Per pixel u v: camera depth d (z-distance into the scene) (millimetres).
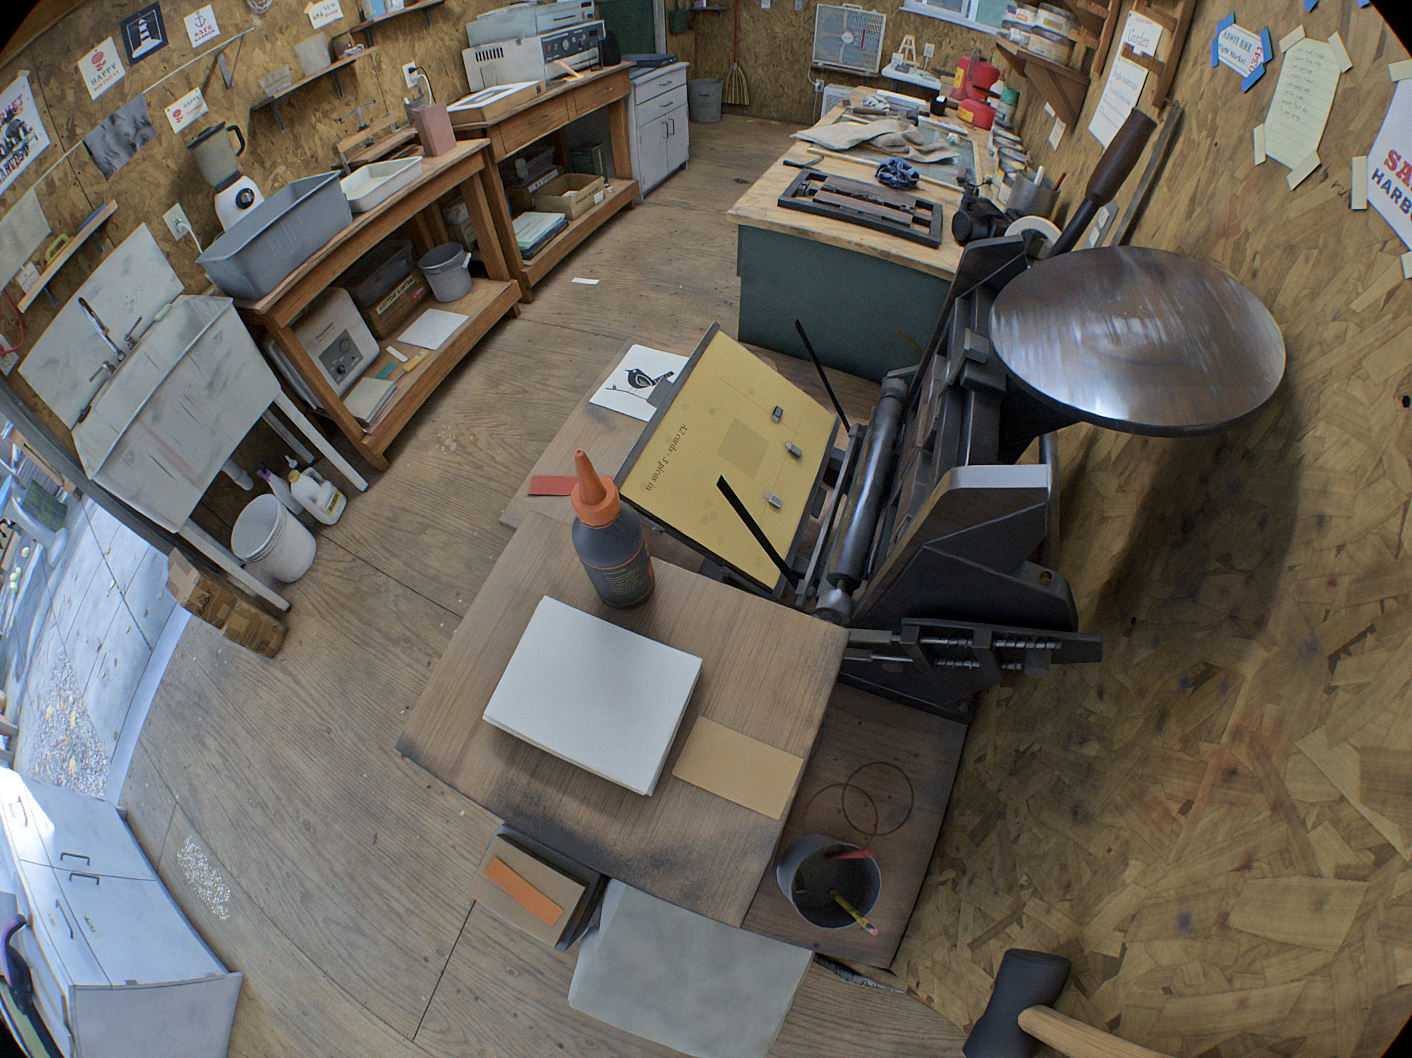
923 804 579
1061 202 740
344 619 1348
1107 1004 163
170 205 738
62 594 1325
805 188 797
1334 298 126
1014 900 339
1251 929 98
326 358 1401
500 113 1301
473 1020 813
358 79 1115
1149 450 386
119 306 720
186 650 1258
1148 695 295
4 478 1534
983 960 324
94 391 730
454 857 1038
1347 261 103
